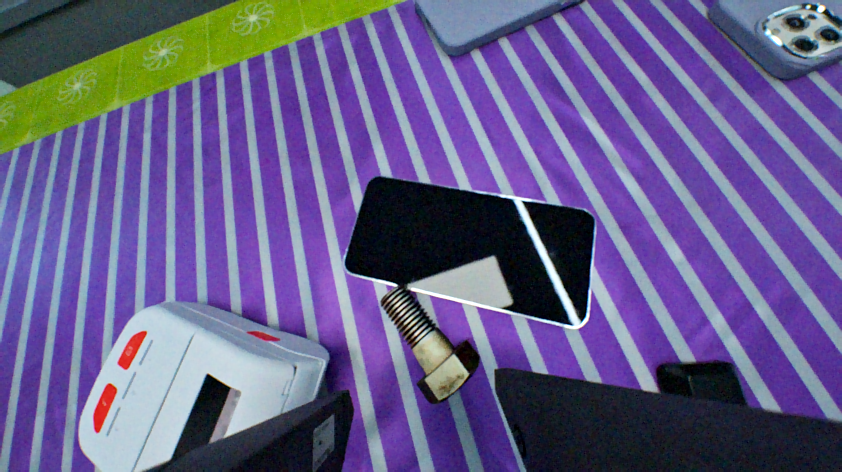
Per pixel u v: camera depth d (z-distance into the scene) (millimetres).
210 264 183
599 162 169
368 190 174
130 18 542
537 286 144
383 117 201
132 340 134
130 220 204
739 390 118
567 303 140
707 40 185
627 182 163
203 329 127
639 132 171
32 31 509
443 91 201
